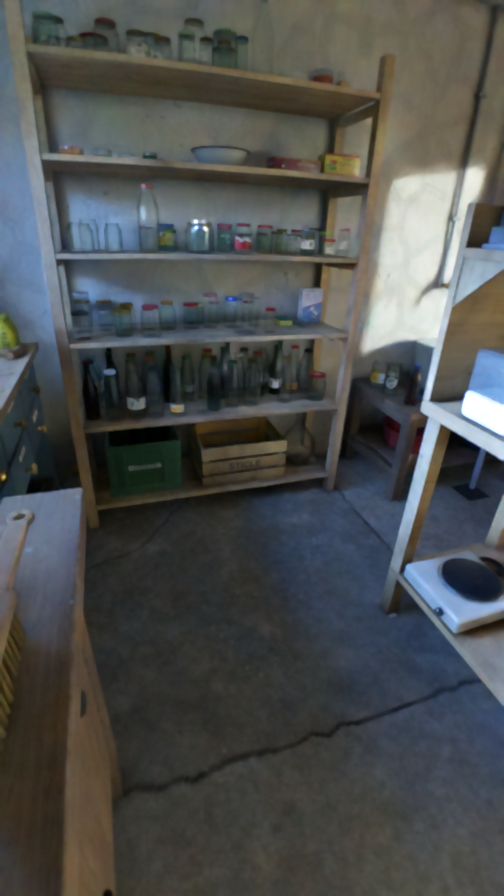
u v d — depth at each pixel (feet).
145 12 4.798
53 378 6.446
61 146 4.785
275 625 4.967
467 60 6.092
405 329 8.003
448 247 7.357
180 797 3.374
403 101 6.117
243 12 5.064
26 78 3.873
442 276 7.585
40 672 1.340
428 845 3.117
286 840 3.137
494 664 3.771
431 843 3.128
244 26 5.139
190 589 5.425
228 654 4.599
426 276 7.595
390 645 4.759
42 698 1.264
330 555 6.095
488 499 7.540
